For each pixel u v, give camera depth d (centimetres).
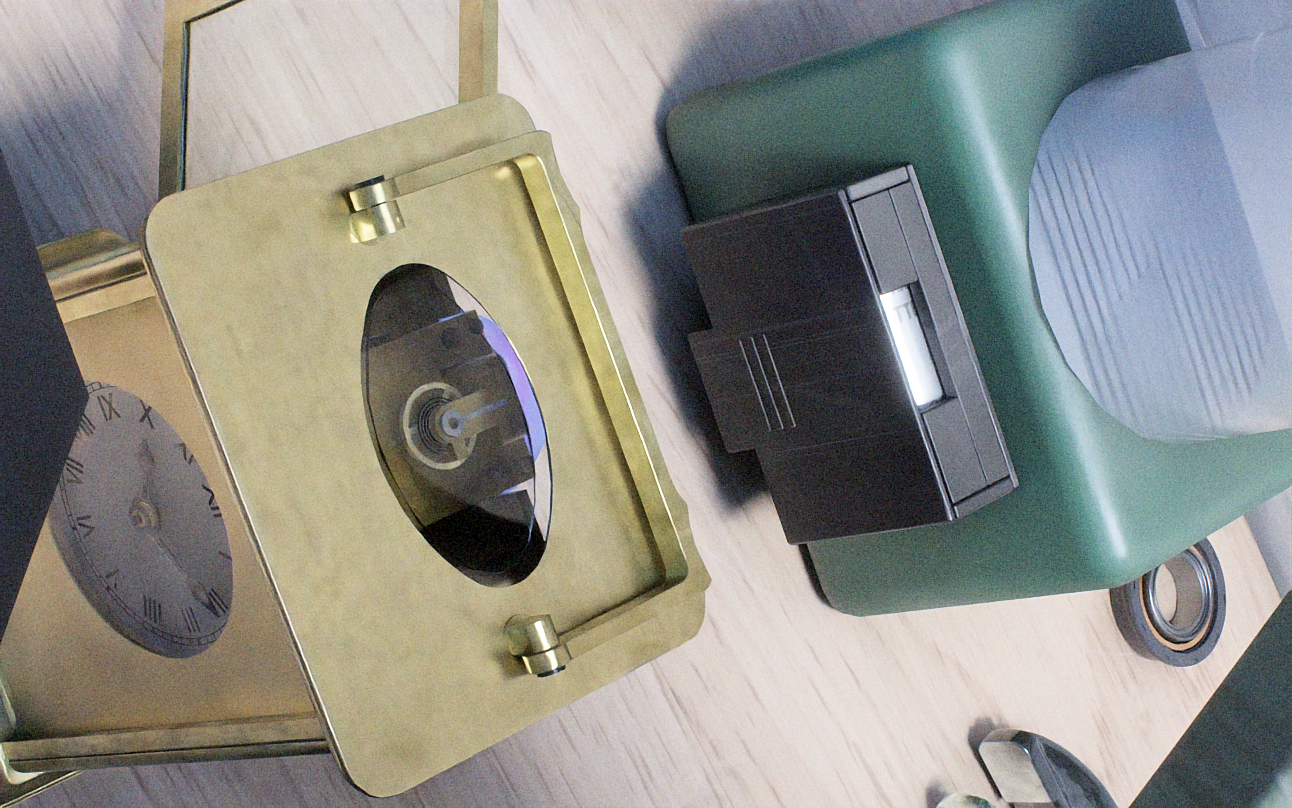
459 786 47.5
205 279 33.1
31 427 8.3
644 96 52.8
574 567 36.4
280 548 33.3
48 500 8.3
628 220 52.1
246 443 33.2
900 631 55.4
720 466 52.8
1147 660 60.7
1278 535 64.2
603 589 36.6
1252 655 28.9
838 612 54.3
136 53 45.2
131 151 44.9
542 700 35.7
